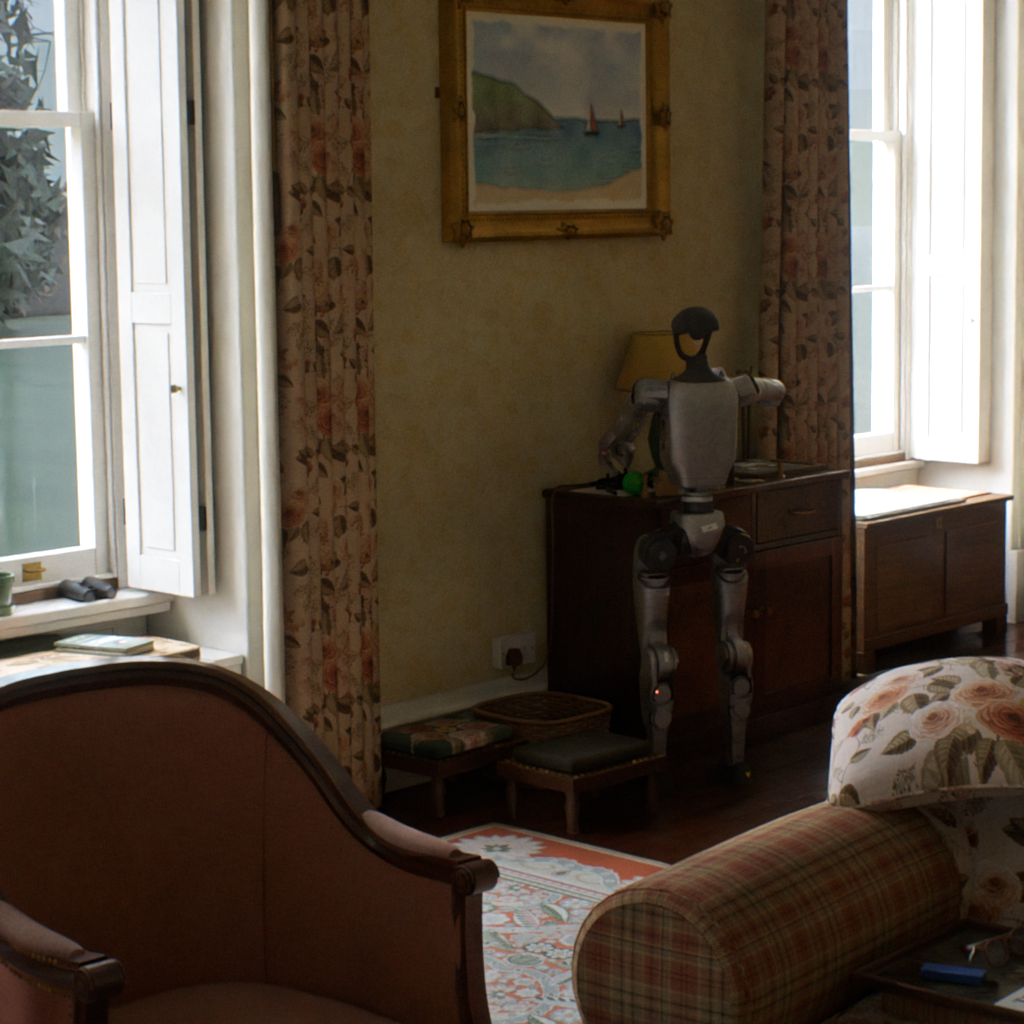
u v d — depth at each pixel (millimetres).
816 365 7327
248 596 5875
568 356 6724
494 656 6583
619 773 5930
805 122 7181
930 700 3636
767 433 7249
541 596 6723
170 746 3558
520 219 6488
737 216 7255
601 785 5887
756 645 6761
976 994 3189
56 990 2946
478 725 6248
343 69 5752
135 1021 3323
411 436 6281
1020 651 8109
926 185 8592
